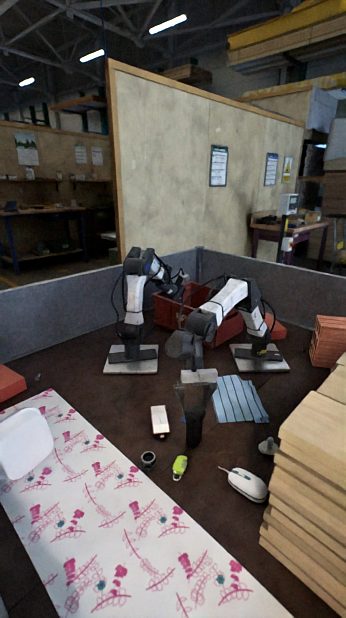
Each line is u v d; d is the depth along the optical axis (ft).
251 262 5.713
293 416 1.638
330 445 1.463
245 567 2.006
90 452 2.800
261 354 4.186
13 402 3.399
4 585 1.914
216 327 2.913
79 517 2.268
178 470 2.591
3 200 15.204
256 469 2.674
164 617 1.780
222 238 10.984
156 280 4.686
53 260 17.555
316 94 15.983
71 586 1.902
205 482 2.550
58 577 1.942
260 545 2.124
